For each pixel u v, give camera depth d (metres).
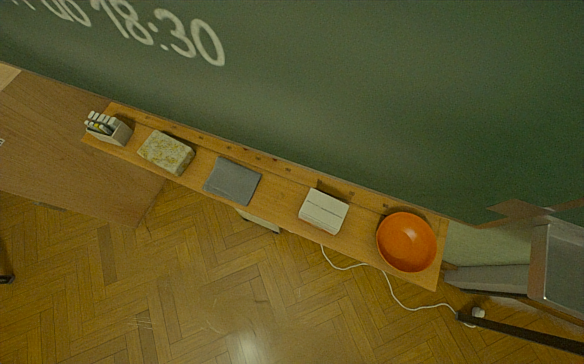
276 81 0.244
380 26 0.160
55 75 0.450
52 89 0.745
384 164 0.309
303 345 1.141
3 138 0.680
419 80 0.185
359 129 0.264
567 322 1.165
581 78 0.144
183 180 0.765
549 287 0.381
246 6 0.182
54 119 0.780
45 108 0.746
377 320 1.173
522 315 1.176
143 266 1.265
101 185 1.030
